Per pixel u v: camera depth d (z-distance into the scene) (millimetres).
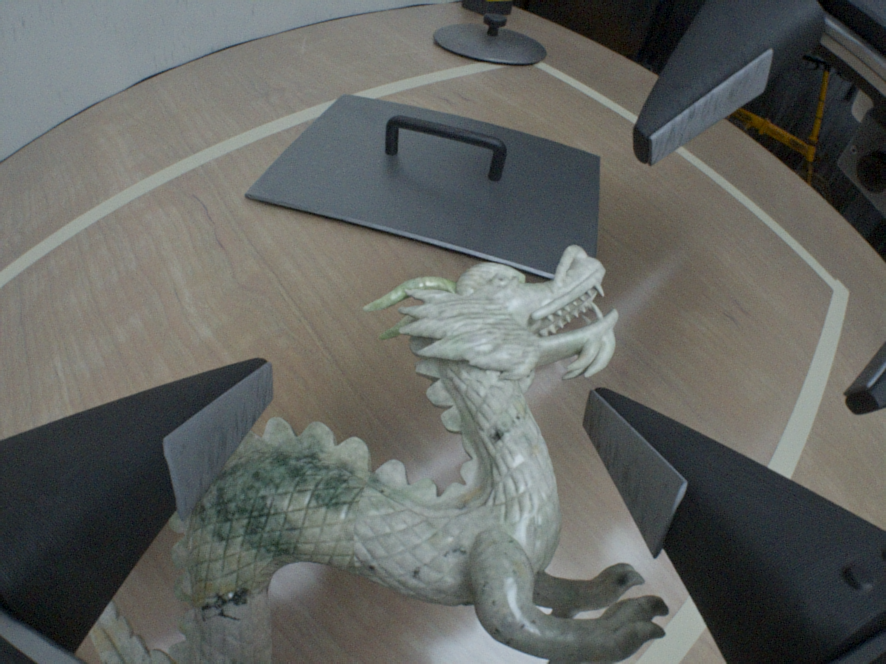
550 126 433
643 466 71
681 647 172
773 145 1961
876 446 253
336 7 577
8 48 250
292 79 445
